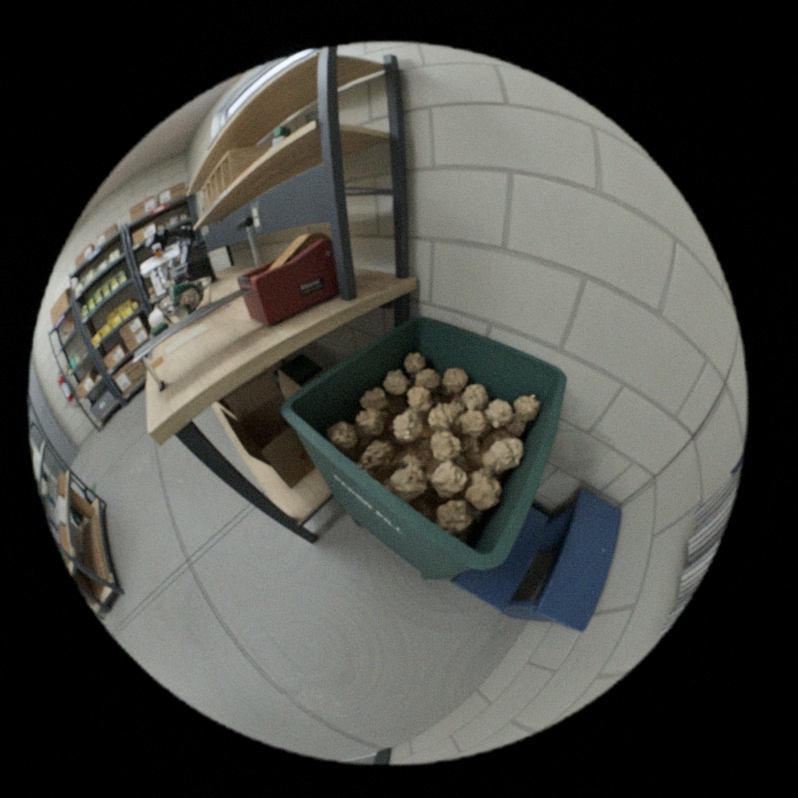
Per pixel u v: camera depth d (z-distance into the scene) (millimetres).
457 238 501
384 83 213
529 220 360
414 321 645
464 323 651
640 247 209
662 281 205
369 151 441
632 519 418
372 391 577
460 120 258
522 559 619
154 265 555
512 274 471
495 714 180
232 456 1266
